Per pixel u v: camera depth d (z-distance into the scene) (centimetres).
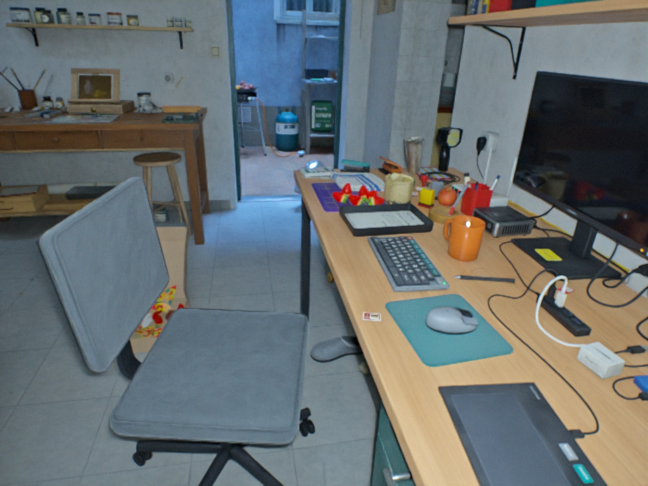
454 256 105.6
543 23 119.4
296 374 108.5
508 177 152.9
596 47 111.1
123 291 100.5
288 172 442.7
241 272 246.6
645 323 82.9
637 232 83.8
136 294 106.0
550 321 82.7
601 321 83.2
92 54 276.8
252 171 441.7
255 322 127.4
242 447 129.0
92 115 252.3
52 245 77.2
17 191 268.2
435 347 73.9
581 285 96.1
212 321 127.0
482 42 164.7
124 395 100.4
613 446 56.2
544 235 122.1
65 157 300.6
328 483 128.8
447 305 86.3
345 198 138.9
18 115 252.0
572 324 78.9
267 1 481.8
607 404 63.1
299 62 516.3
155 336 189.8
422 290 91.1
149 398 98.6
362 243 112.9
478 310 85.5
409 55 255.4
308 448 140.0
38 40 267.6
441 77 264.7
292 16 506.5
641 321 82.2
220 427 92.6
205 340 119.4
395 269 96.4
